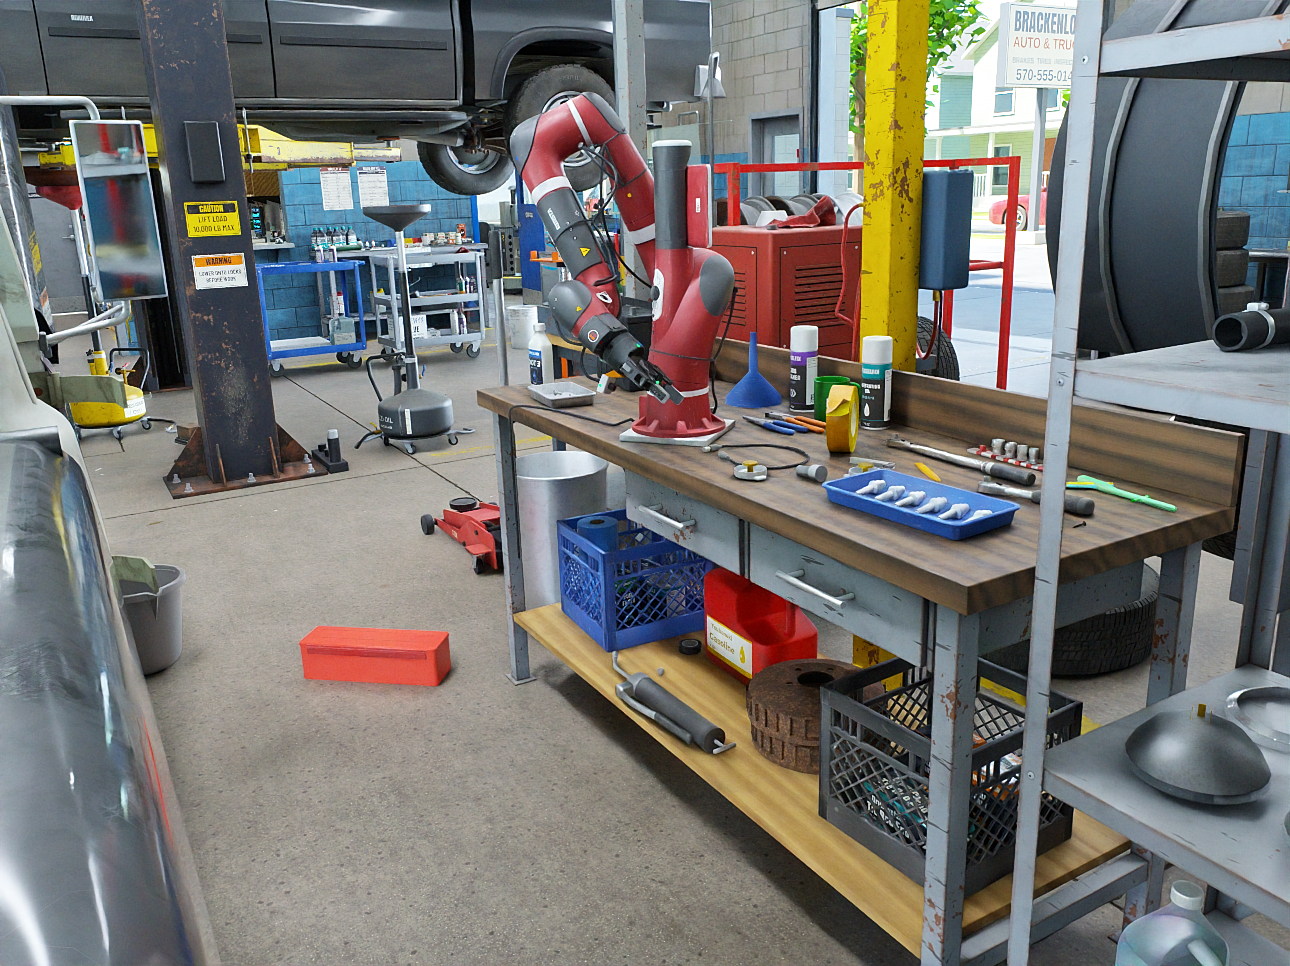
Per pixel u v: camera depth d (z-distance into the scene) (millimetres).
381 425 5862
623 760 2649
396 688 3076
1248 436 2378
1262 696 1609
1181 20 2196
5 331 1120
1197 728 1359
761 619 2551
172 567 3301
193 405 7428
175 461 5666
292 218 10425
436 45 6086
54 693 465
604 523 2893
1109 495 1771
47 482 840
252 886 2212
